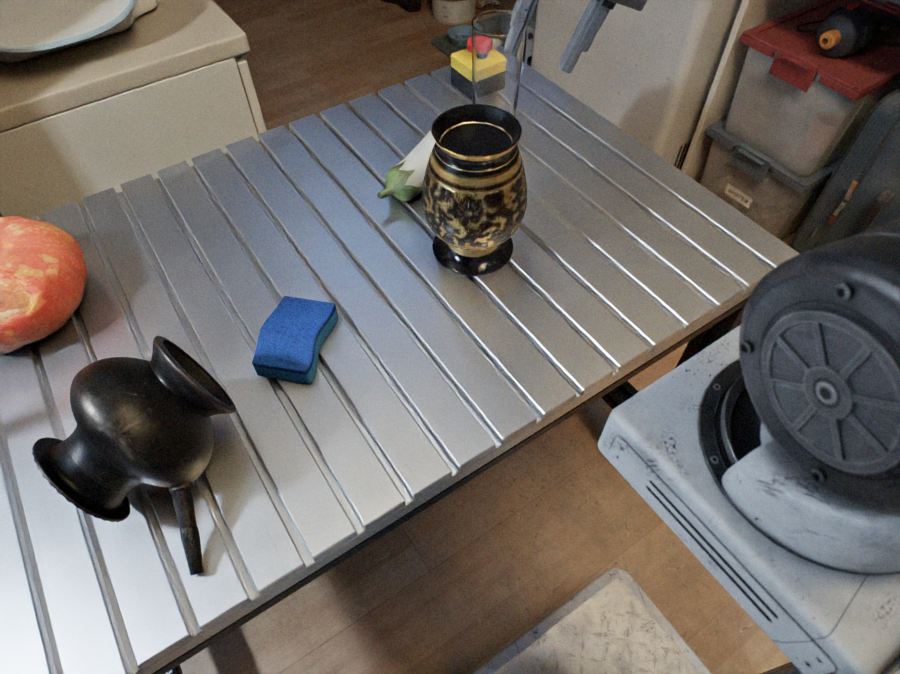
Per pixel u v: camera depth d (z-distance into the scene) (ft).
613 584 3.483
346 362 2.240
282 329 2.225
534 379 2.183
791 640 1.016
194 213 2.753
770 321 0.899
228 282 2.492
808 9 5.086
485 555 4.120
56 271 2.198
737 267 2.502
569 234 2.634
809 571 1.000
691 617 3.861
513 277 2.485
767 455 0.987
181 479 1.743
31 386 2.195
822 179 5.128
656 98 5.515
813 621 0.958
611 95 5.967
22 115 2.873
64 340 2.321
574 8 5.847
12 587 1.766
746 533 1.040
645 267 2.509
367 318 2.365
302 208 2.763
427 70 7.915
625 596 3.442
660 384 1.227
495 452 2.077
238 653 3.772
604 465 4.507
